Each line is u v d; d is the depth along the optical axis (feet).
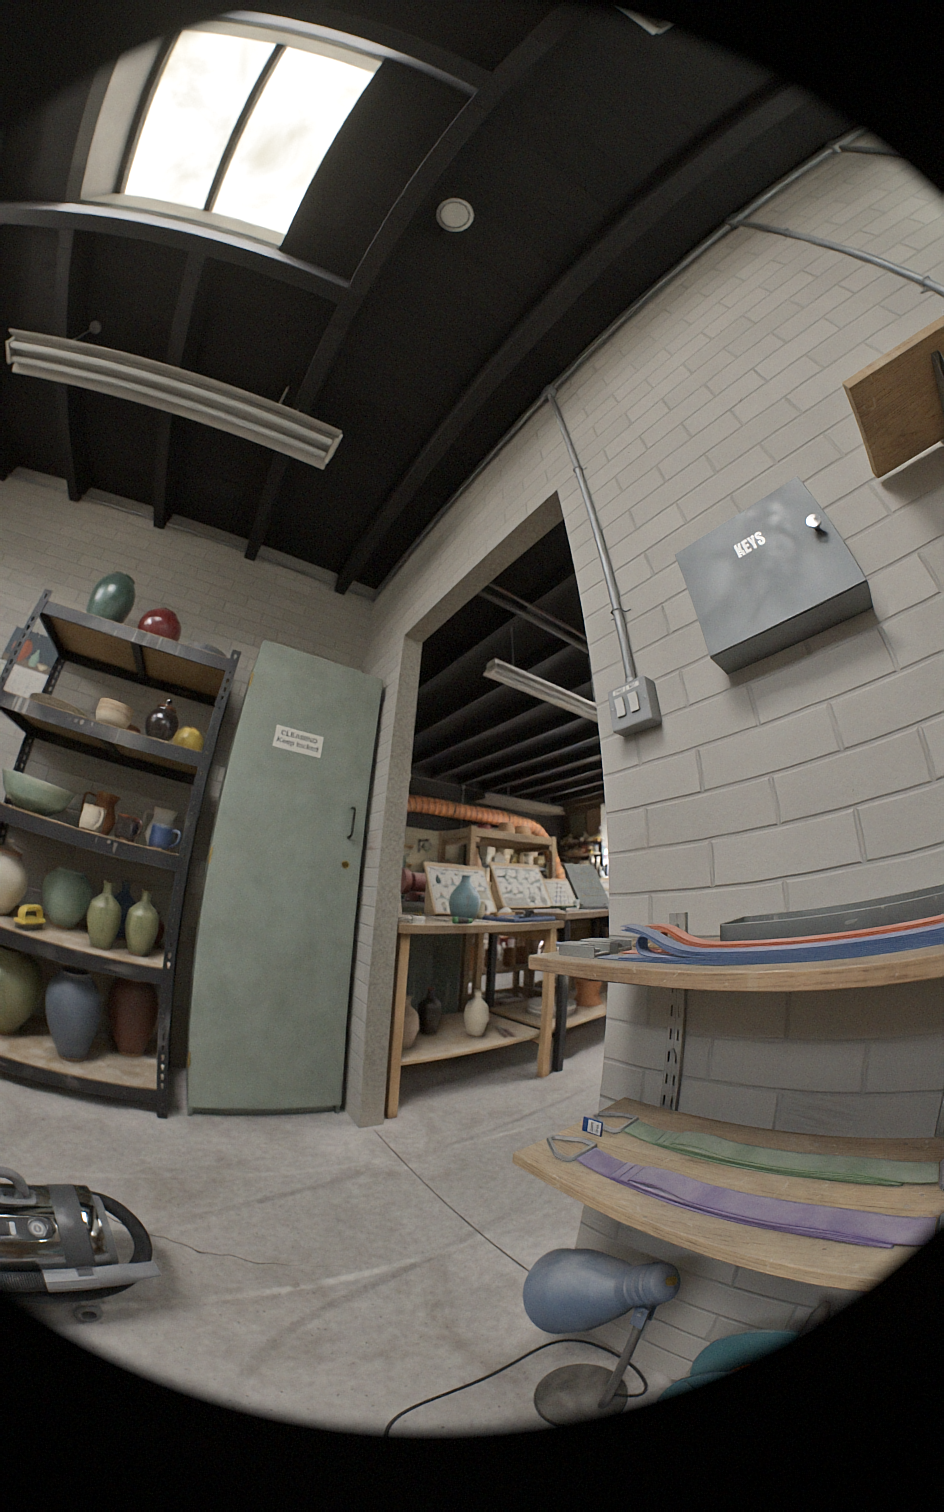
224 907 3.967
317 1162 2.532
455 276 3.160
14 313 2.306
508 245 2.746
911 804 0.904
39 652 4.577
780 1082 0.912
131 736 3.985
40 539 4.916
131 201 1.847
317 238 2.676
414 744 20.090
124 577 4.864
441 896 7.065
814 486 1.455
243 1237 1.299
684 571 1.943
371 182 2.093
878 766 1.068
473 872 7.919
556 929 6.029
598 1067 5.043
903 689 1.016
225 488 6.137
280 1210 1.721
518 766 20.701
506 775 23.973
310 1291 0.921
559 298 2.995
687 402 2.336
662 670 2.226
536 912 6.684
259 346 3.917
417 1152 2.922
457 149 1.587
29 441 4.398
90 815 3.585
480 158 1.812
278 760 4.929
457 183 2.106
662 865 1.881
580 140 1.446
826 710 1.330
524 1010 6.656
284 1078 3.473
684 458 2.324
